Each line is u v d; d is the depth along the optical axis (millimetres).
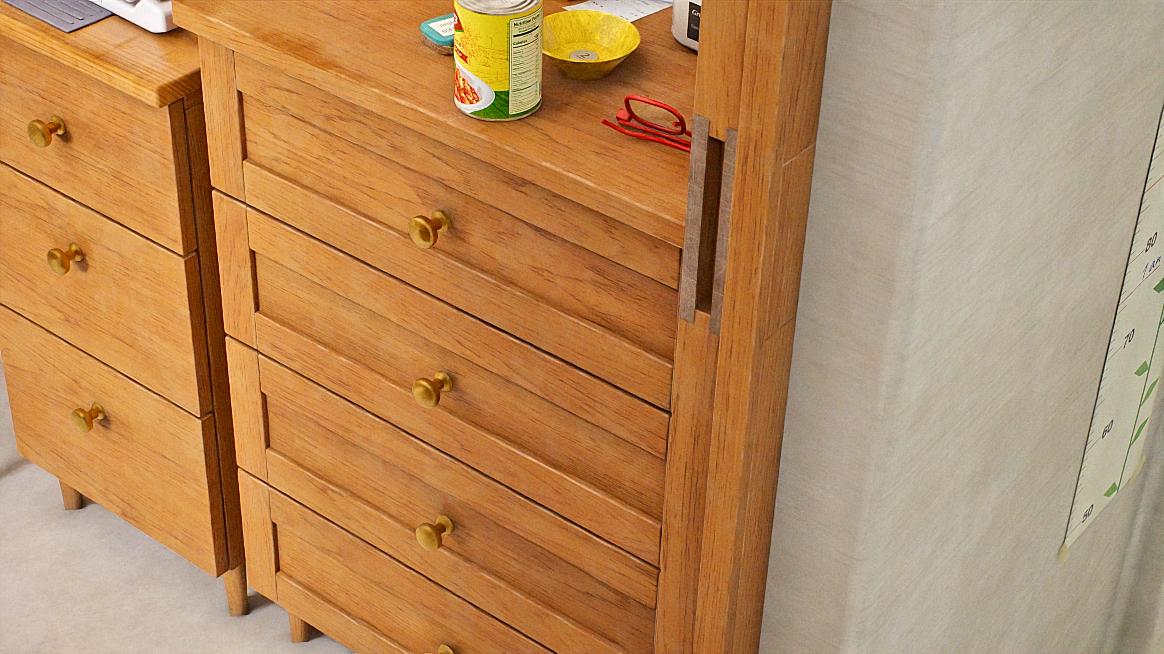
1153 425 1913
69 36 1992
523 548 1941
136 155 2017
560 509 1865
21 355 2360
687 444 1414
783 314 1327
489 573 1993
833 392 1357
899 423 1352
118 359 2222
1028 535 1712
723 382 1343
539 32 1675
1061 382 1617
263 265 2002
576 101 1731
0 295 2327
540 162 1647
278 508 2180
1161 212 1656
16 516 2541
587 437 1803
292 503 2157
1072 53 1345
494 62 1664
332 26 1832
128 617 2398
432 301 1845
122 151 2029
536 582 1953
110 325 2200
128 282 2136
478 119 1700
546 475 1855
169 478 2271
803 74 1216
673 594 1500
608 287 1696
